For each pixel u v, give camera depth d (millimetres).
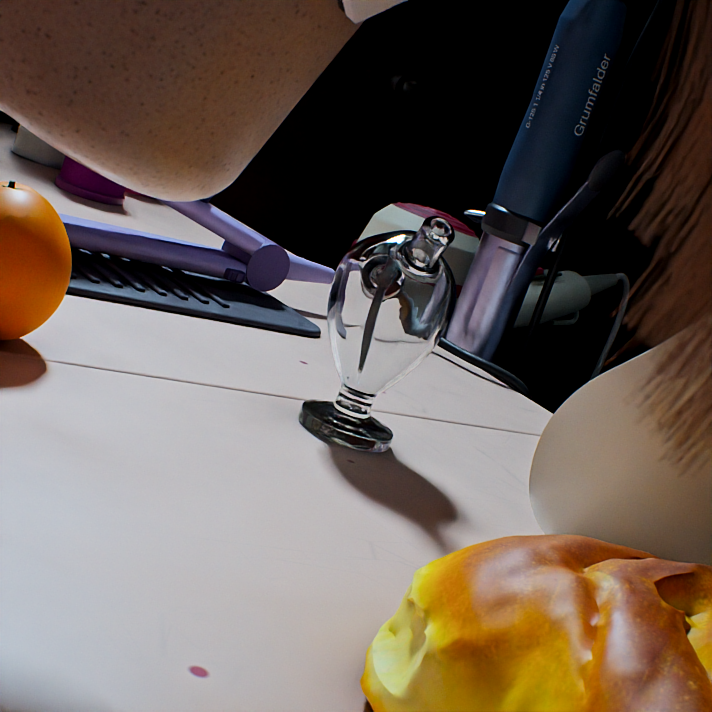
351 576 292
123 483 299
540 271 830
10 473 279
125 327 446
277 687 226
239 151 216
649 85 2269
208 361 441
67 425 324
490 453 455
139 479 305
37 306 358
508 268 626
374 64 2175
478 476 418
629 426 311
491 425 500
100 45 187
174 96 196
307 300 628
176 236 679
